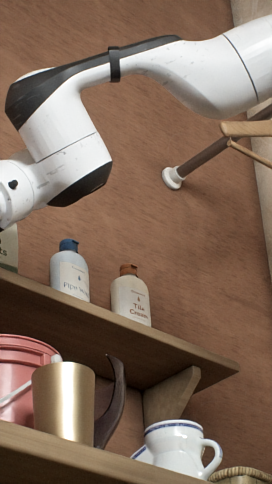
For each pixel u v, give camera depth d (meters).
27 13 2.241
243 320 2.278
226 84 1.445
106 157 1.472
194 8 2.750
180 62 1.451
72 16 2.351
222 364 1.883
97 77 1.461
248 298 2.328
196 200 2.361
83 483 1.198
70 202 1.489
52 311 1.696
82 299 1.790
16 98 1.445
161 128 2.394
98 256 2.045
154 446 1.375
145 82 2.434
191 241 2.278
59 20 2.310
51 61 2.223
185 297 2.175
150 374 1.899
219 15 2.827
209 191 2.413
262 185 2.554
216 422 2.064
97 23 2.407
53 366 1.257
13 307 1.680
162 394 1.906
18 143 2.033
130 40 2.470
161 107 2.433
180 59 1.452
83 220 2.063
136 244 2.143
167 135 2.398
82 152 1.449
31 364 1.370
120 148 2.253
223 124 1.898
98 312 1.720
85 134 1.456
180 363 1.869
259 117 2.157
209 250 2.308
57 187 1.469
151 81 2.453
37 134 1.450
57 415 1.226
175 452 1.362
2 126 2.024
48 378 1.252
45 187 1.489
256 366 2.236
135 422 1.910
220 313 2.233
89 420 1.241
